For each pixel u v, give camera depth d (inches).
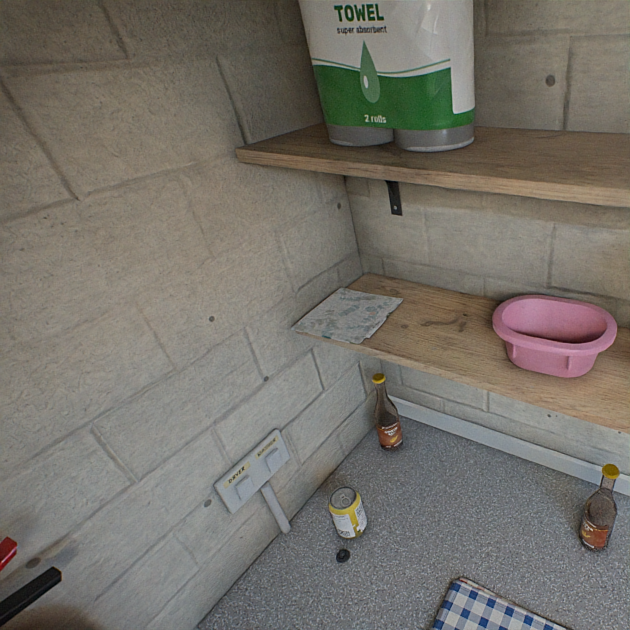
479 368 28.85
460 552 37.03
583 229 29.23
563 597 33.93
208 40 24.38
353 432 45.77
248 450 33.83
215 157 26.10
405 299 36.15
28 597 20.24
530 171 20.45
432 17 20.39
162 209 24.27
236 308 29.77
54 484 23.20
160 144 23.47
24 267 20.07
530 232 31.04
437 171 21.18
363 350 31.59
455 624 32.29
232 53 25.62
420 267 37.32
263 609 34.34
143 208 23.46
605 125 25.37
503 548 37.13
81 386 23.05
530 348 26.08
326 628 33.05
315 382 38.61
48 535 23.62
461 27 21.18
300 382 36.95
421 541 37.95
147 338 25.23
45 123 19.61
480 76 26.92
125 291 23.67
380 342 31.62
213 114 25.45
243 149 26.07
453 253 35.00
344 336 32.22
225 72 25.51
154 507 28.28
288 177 30.87
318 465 41.96
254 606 34.55
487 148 24.00
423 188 32.96
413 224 35.18
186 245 25.84
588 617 32.79
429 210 33.79
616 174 19.48
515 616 32.49
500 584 34.87
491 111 27.74
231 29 25.30
